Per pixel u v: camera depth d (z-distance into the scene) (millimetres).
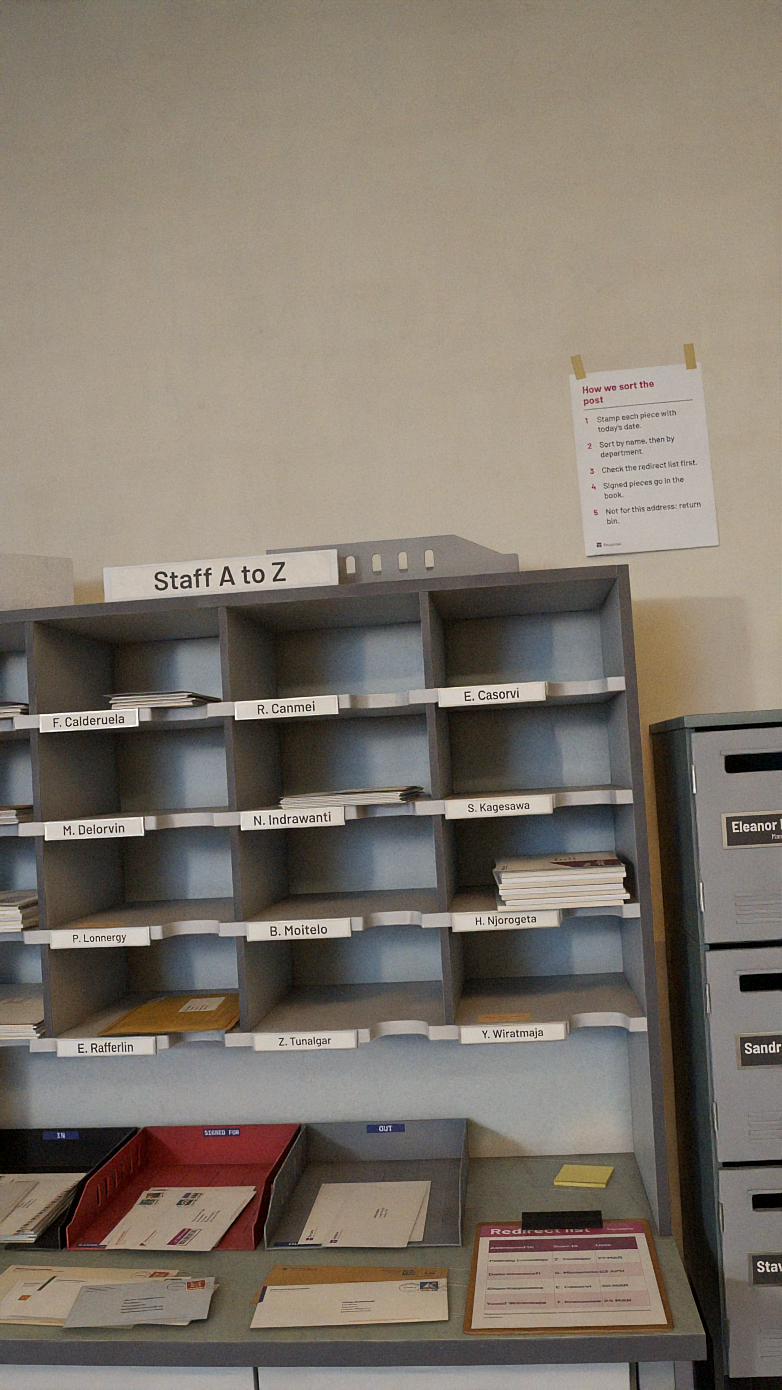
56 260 2043
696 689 1902
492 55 1981
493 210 1969
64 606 1638
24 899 1682
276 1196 1636
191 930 1644
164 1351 1307
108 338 2026
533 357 1952
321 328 1990
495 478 1949
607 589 1670
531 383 1950
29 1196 1729
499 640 1913
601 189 1953
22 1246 1595
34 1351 1322
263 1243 1579
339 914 1619
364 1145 1887
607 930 1875
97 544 2012
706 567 1909
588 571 1568
